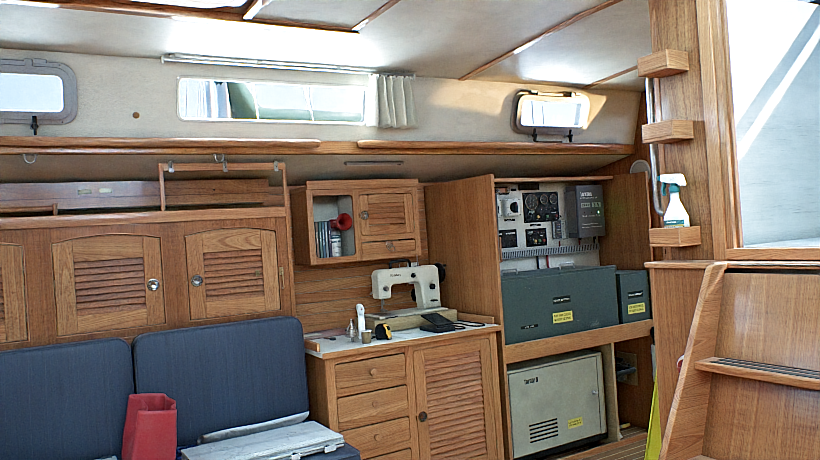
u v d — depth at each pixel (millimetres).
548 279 3294
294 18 2107
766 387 1732
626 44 2794
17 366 2215
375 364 2763
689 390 1829
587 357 3428
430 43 2540
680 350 2075
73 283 2392
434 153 3079
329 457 2236
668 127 2061
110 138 2347
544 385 3276
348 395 2966
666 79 2179
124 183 2721
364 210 3207
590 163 3830
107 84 2350
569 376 3360
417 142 2978
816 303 1676
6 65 2164
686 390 1822
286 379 2671
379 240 3242
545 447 3265
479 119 3185
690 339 1857
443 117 3081
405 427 2823
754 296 1824
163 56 2363
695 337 1850
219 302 2650
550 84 3329
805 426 1625
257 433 2430
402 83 2809
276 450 2210
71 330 2384
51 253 2359
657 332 2149
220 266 2663
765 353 1757
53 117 2266
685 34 2106
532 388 3237
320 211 3320
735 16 2375
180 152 2510
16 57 2196
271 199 3205
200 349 2511
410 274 3219
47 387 2253
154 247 2535
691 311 2032
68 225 2385
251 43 2353
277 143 2650
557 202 3798
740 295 1861
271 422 2503
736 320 1852
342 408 2682
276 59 2549
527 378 3224
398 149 2982
